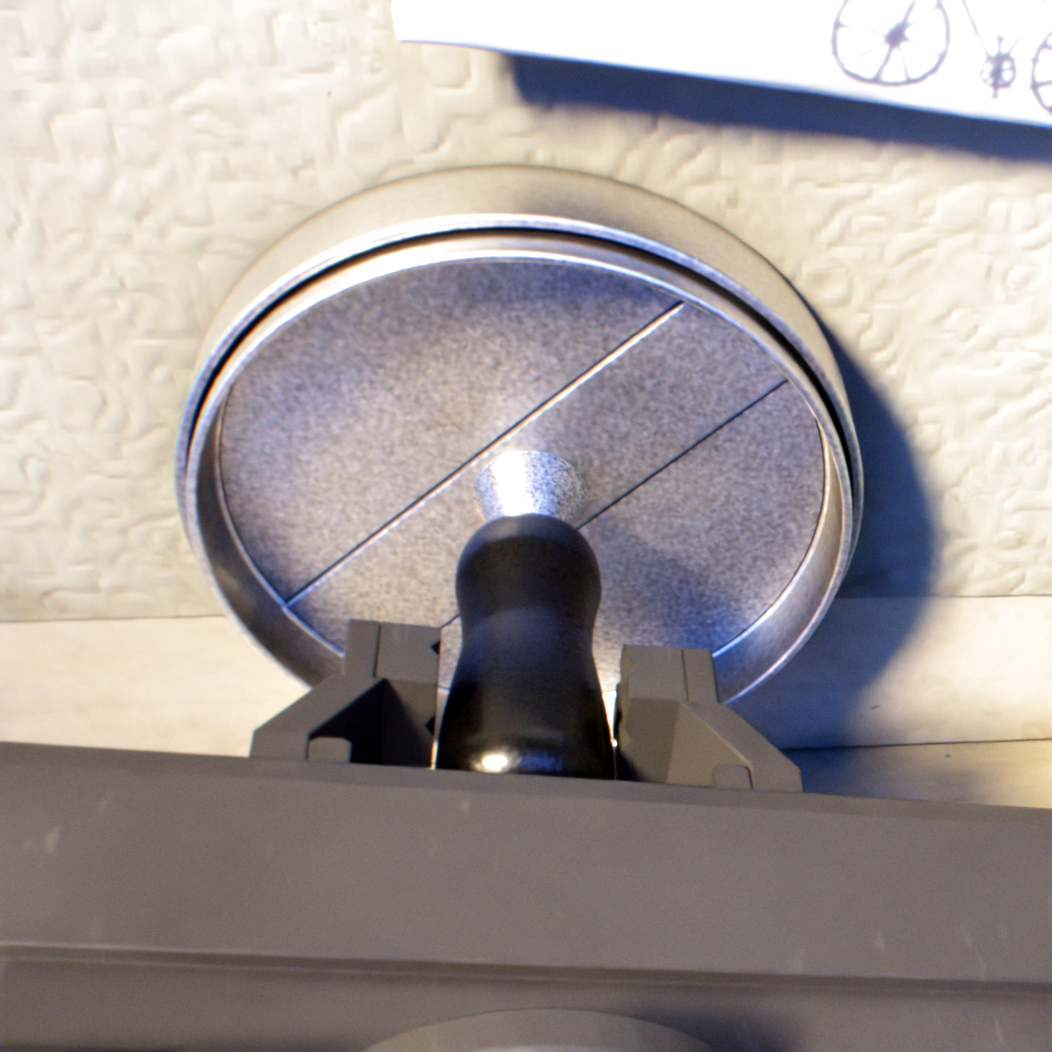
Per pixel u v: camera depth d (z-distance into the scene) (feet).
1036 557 1.237
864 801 0.836
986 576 1.243
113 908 0.666
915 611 1.263
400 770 0.771
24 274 0.948
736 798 0.813
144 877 0.682
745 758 0.876
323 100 0.905
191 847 0.700
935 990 0.760
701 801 0.803
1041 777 1.368
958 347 1.093
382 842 0.730
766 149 0.971
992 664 1.317
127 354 0.997
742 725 0.901
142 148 0.907
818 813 0.817
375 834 0.733
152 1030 0.637
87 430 1.030
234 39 0.873
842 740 1.353
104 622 1.145
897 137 0.978
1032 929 0.794
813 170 0.985
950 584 1.243
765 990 0.734
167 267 0.961
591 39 0.844
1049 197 1.023
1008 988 0.768
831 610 1.249
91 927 0.656
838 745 1.356
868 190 1.000
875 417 1.123
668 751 0.928
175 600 1.137
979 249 1.042
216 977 0.664
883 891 0.788
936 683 1.322
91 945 0.650
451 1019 0.619
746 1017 0.719
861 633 1.270
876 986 0.750
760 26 0.855
